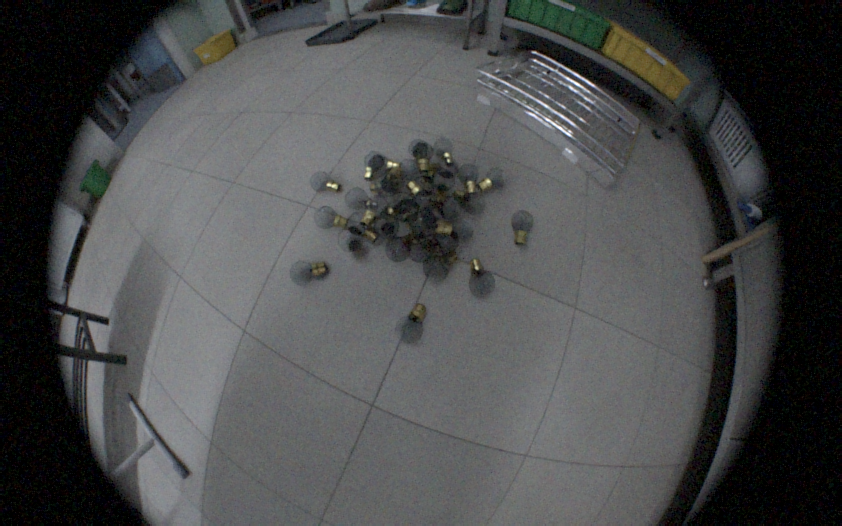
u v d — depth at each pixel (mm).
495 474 328
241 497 294
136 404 330
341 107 593
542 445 340
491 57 708
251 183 518
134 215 534
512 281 434
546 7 418
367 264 446
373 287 433
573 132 565
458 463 339
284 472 327
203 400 361
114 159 698
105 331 390
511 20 523
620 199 494
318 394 378
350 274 441
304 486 320
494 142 537
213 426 345
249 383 379
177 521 214
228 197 510
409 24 857
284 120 593
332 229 469
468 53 714
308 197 494
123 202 574
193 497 268
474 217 472
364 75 653
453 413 368
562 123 538
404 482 329
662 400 337
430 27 834
